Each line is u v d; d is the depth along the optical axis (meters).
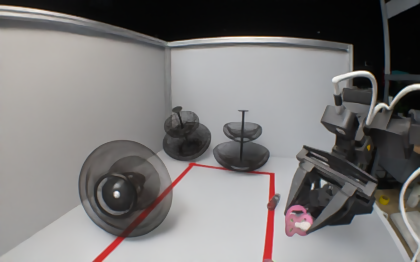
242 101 1.095
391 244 0.315
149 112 1.061
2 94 0.309
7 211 0.306
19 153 0.373
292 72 0.964
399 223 0.825
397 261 0.247
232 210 0.629
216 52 1.077
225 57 1.068
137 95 0.941
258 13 6.541
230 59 1.061
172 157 1.070
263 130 1.092
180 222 0.567
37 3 2.355
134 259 0.400
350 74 0.174
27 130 0.401
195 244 0.473
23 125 0.386
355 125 0.198
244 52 1.026
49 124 0.481
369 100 0.391
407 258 0.236
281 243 0.455
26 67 0.374
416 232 0.654
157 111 1.143
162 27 7.423
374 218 0.453
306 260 0.376
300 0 5.838
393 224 0.884
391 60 5.021
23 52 0.353
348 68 0.824
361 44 5.423
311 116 0.980
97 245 0.422
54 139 0.502
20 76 0.359
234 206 0.652
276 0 6.126
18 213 0.342
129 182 0.431
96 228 0.491
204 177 0.873
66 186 0.545
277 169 0.932
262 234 0.501
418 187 0.921
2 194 0.300
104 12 4.313
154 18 6.750
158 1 6.551
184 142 1.185
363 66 5.603
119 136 0.832
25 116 0.392
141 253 0.424
